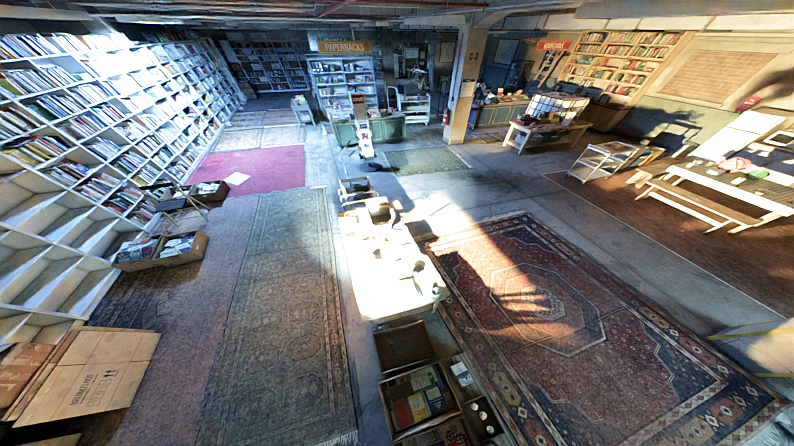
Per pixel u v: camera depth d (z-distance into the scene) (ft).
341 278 9.017
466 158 17.568
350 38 19.247
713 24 7.679
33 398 4.809
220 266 9.412
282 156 17.568
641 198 13.517
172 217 11.819
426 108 22.386
